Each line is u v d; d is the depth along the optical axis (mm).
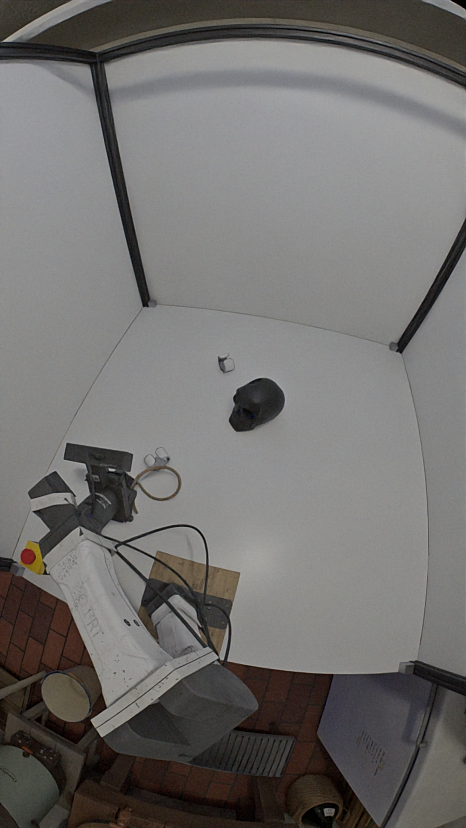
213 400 785
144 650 159
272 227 670
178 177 584
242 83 317
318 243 671
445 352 598
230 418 730
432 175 362
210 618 470
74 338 689
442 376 609
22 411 552
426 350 705
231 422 726
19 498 572
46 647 1020
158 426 744
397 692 484
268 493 635
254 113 385
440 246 514
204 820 277
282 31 168
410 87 197
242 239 732
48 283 528
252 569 542
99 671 144
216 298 968
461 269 494
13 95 181
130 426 747
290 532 582
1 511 509
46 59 164
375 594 482
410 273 633
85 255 620
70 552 241
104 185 567
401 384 803
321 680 927
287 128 403
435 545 497
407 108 247
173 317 1002
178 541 581
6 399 494
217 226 710
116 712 113
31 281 475
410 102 230
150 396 801
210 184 590
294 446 698
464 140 237
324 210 575
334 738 594
